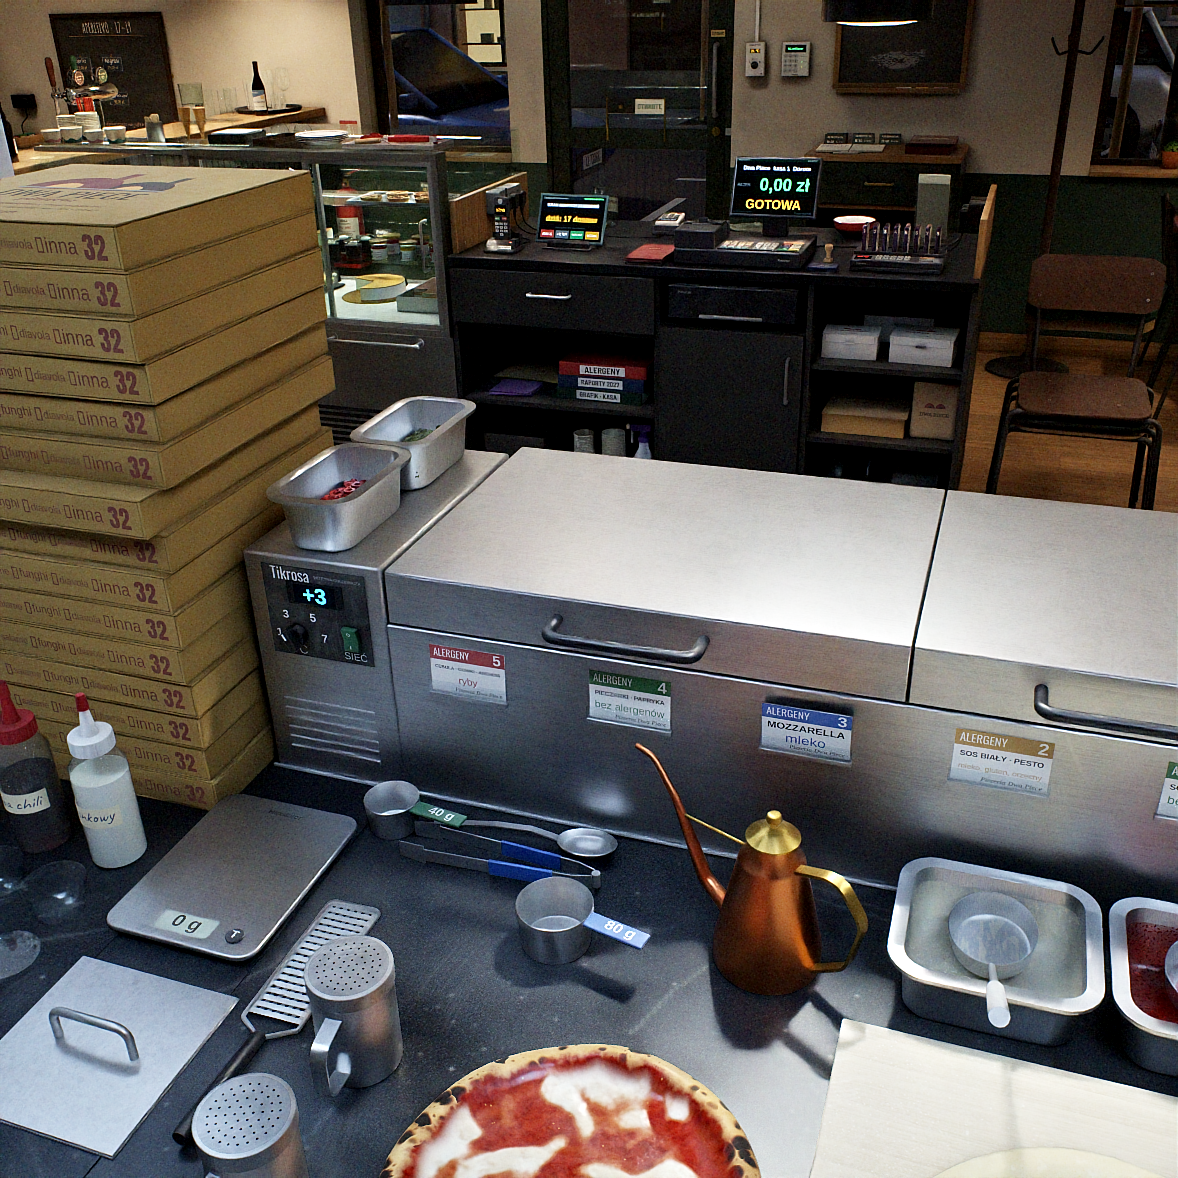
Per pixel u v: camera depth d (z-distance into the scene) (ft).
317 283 4.532
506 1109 3.169
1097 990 3.245
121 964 3.713
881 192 17.973
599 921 3.620
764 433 12.690
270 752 4.649
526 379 14.342
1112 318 12.807
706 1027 3.435
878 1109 3.098
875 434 12.597
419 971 3.656
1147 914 3.530
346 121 21.850
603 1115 3.151
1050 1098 3.115
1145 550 4.070
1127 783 3.490
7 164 8.465
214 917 3.805
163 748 4.325
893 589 3.861
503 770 4.269
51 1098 3.257
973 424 16.673
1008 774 3.598
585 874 3.989
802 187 12.405
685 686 3.853
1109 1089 3.135
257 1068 3.344
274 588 4.247
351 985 3.157
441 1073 3.314
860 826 3.867
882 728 3.680
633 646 3.709
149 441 3.851
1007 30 17.793
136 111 23.154
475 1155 3.053
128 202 3.868
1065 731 3.485
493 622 4.012
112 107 23.289
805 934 3.496
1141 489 14.486
